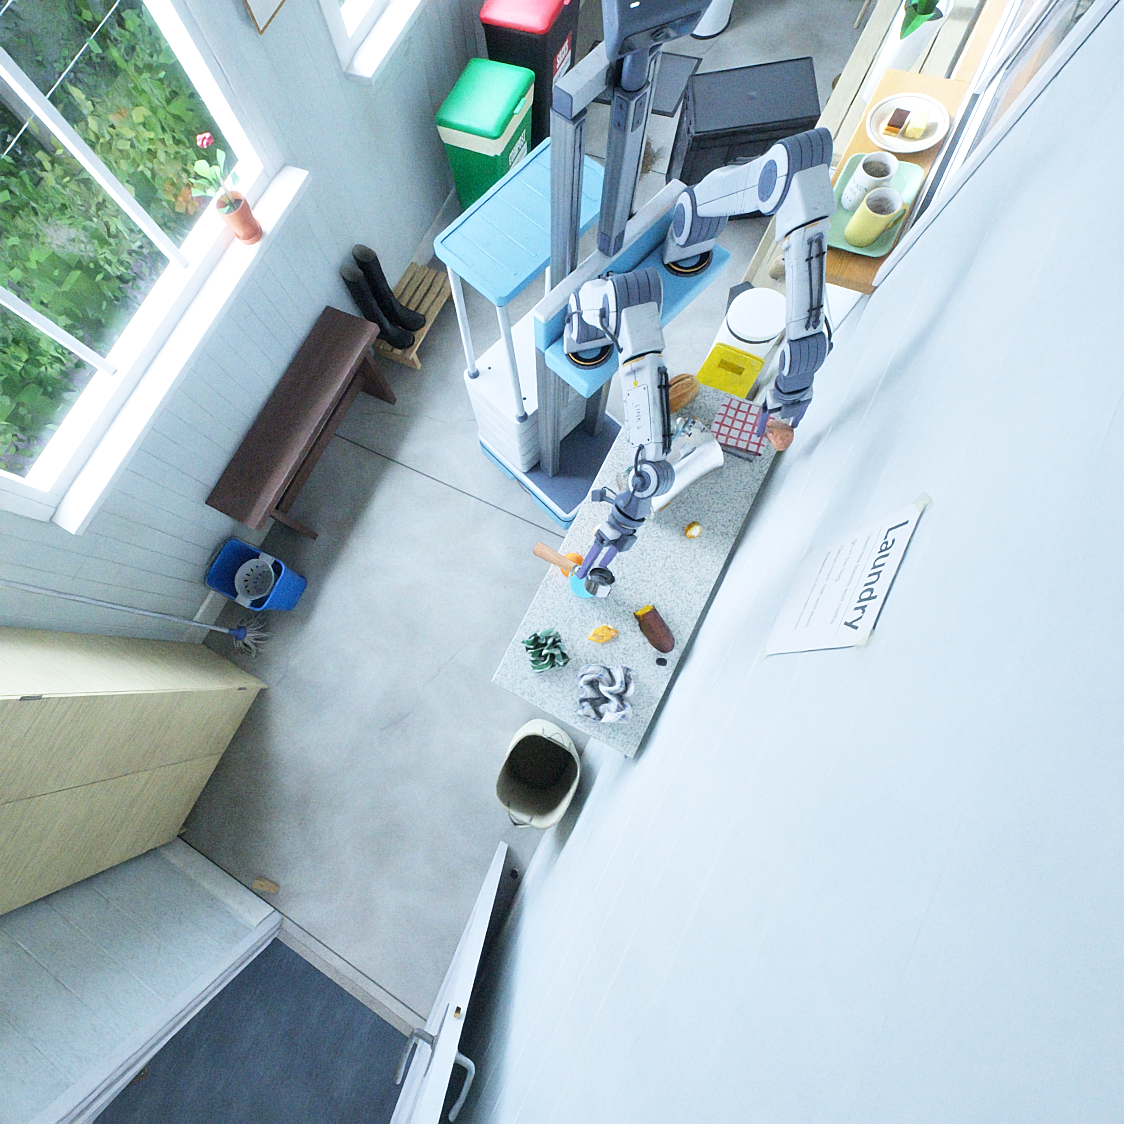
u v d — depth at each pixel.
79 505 1.444
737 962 0.443
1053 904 0.237
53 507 1.451
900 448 0.619
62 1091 1.137
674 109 2.519
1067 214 0.510
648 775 0.992
